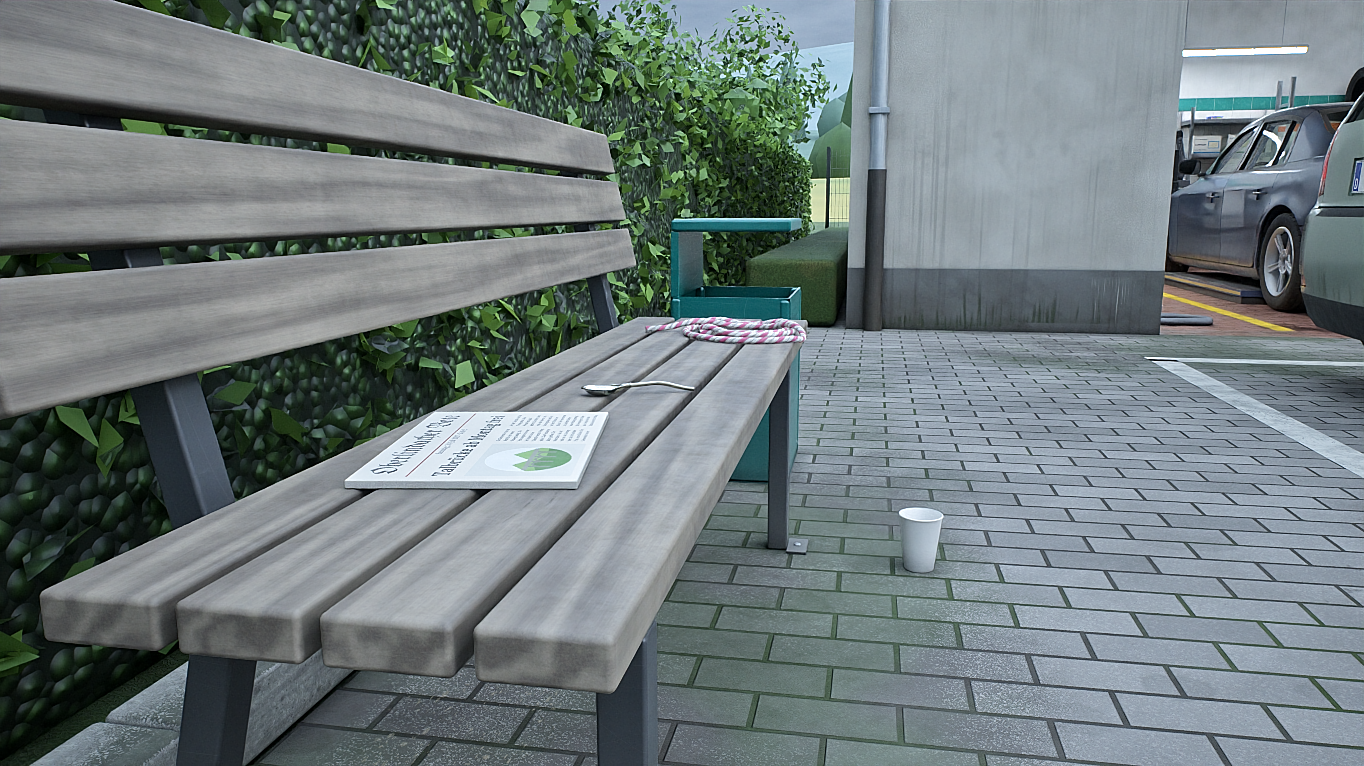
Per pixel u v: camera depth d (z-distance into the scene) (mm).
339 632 571
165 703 1148
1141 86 5124
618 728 727
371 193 1062
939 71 5300
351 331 970
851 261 5570
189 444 761
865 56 5359
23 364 602
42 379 613
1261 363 4324
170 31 794
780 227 2332
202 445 775
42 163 645
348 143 1073
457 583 619
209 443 783
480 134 1400
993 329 5475
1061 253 5346
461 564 652
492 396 1238
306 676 1327
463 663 576
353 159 1039
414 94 1214
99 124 735
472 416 1081
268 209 876
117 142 714
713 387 1297
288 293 881
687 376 1383
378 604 586
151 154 746
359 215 1028
